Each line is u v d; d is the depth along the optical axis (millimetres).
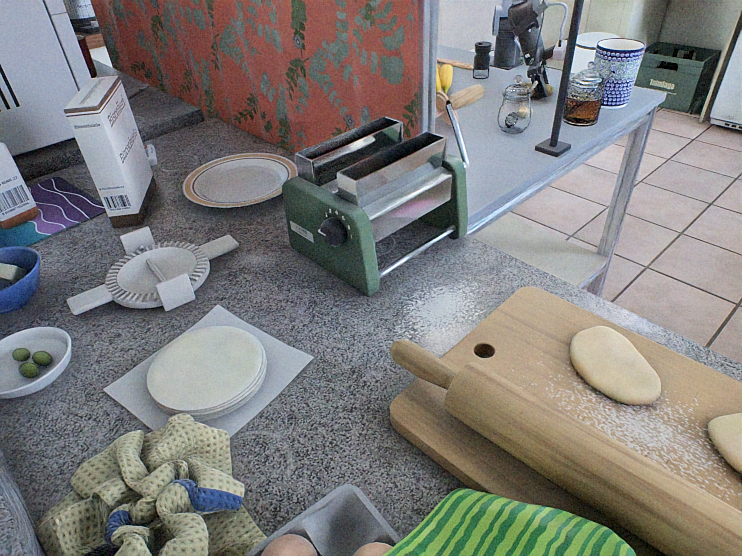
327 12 828
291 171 902
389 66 776
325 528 419
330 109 935
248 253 749
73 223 832
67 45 957
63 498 461
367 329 615
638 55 1312
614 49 1307
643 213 2430
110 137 735
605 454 394
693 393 500
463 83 1612
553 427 415
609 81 1354
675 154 2882
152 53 1379
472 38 3419
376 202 631
